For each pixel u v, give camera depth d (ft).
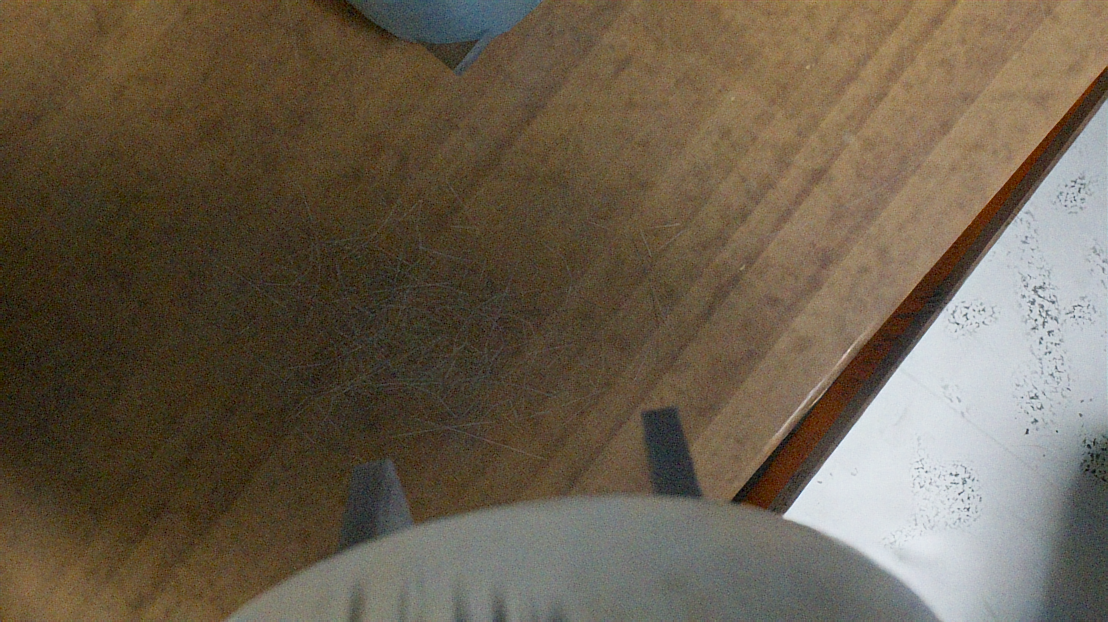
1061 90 0.792
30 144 0.810
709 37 0.797
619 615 0.202
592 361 0.804
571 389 0.799
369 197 0.805
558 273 0.803
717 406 0.802
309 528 0.811
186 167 0.808
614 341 0.803
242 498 0.812
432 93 0.802
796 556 0.228
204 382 0.811
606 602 0.205
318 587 0.235
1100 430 1.028
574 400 0.805
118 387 0.813
